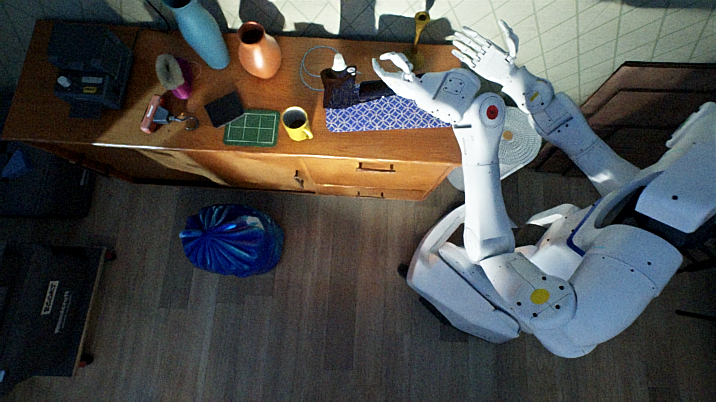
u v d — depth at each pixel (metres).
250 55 1.006
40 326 1.424
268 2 1.059
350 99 1.066
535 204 1.878
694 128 0.570
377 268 1.794
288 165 1.247
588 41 1.152
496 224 0.733
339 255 1.807
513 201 1.881
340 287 1.771
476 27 1.113
